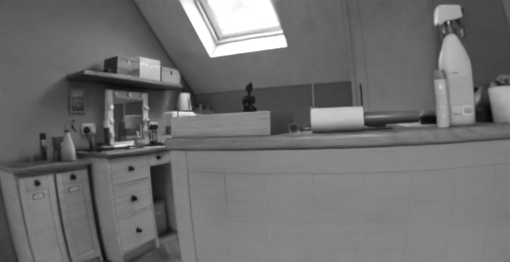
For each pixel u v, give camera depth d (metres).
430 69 1.784
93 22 2.024
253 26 2.871
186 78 3.262
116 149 1.920
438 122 0.475
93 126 2.020
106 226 1.667
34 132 1.529
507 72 1.507
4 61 1.282
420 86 1.816
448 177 0.440
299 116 3.023
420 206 0.460
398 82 1.876
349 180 0.510
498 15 1.504
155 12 2.551
